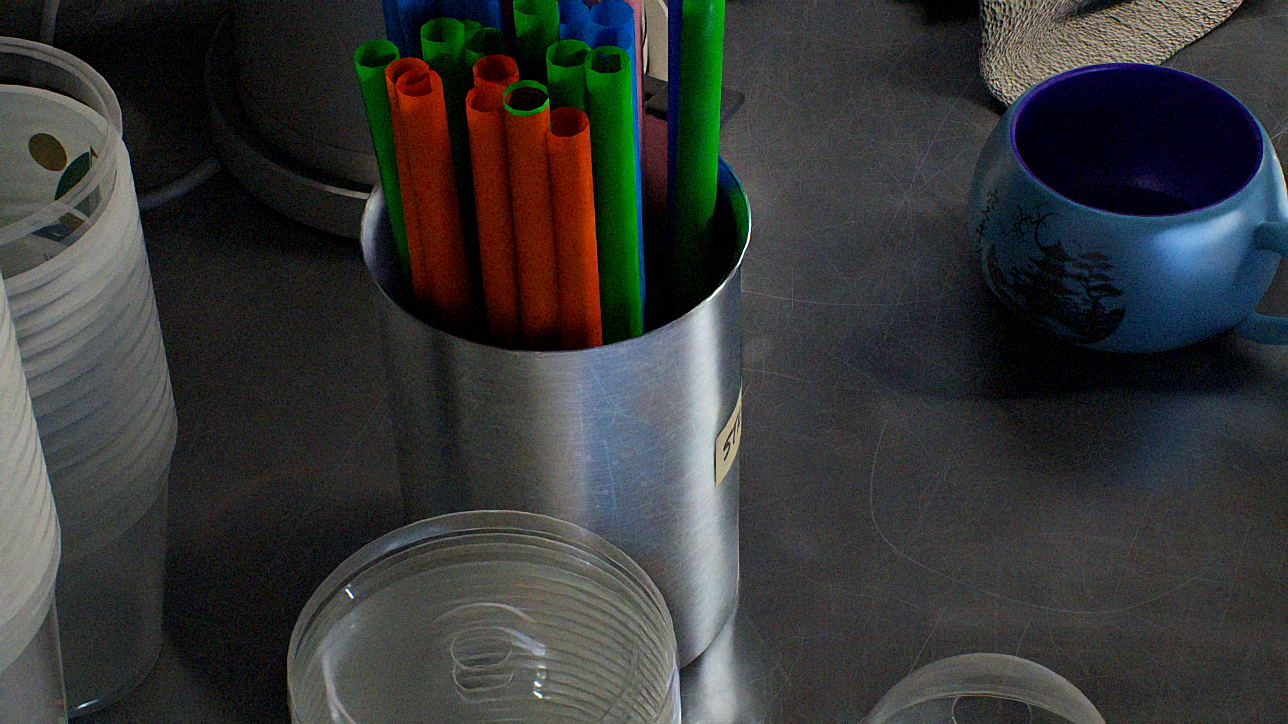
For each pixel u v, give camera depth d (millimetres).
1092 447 960
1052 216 957
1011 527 934
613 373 791
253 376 996
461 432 813
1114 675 886
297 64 1024
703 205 827
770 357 997
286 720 881
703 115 814
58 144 814
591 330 788
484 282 784
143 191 1074
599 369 788
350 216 1040
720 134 1091
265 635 907
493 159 748
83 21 1155
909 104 1102
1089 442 962
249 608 915
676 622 873
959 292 1020
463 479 827
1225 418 969
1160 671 887
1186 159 1037
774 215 1054
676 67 821
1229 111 1000
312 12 1007
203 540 938
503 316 787
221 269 1039
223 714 883
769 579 919
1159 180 1044
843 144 1084
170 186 1059
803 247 1040
